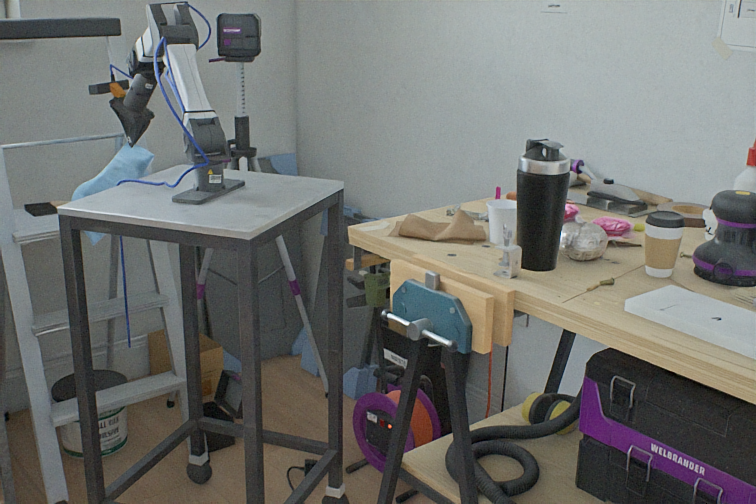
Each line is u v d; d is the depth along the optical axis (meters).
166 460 2.493
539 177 1.446
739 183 1.760
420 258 1.572
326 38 2.933
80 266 1.777
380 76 2.747
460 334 1.423
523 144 2.331
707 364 1.168
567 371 2.357
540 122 2.271
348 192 2.996
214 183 1.825
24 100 2.543
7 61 2.486
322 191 1.888
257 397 1.701
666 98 1.968
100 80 2.673
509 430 2.039
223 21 2.296
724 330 1.223
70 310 1.796
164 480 2.394
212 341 2.920
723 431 1.556
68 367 2.826
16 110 2.536
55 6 2.532
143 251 2.914
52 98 2.594
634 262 1.569
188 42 1.910
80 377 1.841
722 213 1.453
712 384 1.169
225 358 2.998
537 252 1.494
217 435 2.533
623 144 2.082
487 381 2.617
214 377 2.883
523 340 2.467
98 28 2.331
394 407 2.289
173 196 1.784
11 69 2.498
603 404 1.764
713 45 1.854
